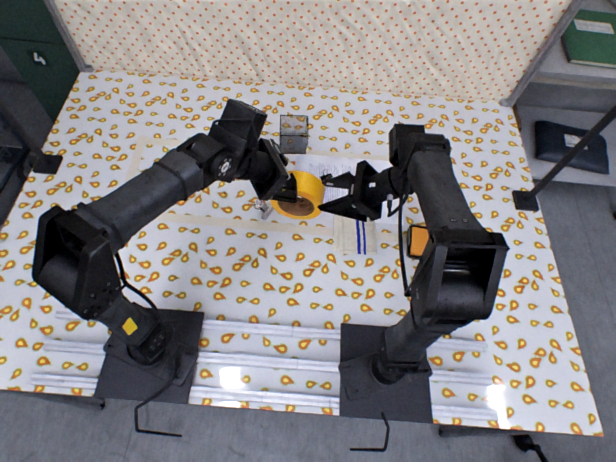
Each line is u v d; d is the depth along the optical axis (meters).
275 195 0.776
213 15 1.088
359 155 1.148
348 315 0.913
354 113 1.229
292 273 0.958
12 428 1.474
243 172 0.692
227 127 0.647
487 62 1.157
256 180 0.734
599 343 1.727
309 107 1.234
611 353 1.707
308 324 0.899
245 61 1.211
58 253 0.508
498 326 0.916
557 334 0.912
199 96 1.237
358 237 1.005
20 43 1.514
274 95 1.253
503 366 0.872
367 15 1.058
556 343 0.902
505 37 1.086
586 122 2.039
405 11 1.042
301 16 1.073
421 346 0.633
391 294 0.943
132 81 1.256
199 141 0.593
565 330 0.918
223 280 0.942
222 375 0.838
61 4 1.090
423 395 0.811
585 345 1.720
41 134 2.163
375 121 1.217
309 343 0.878
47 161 1.062
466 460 1.486
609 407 1.600
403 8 1.035
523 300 0.950
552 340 0.905
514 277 0.978
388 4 1.029
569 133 1.920
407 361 0.697
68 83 1.667
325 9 1.052
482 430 1.200
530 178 1.133
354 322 0.906
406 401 0.804
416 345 0.629
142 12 1.094
